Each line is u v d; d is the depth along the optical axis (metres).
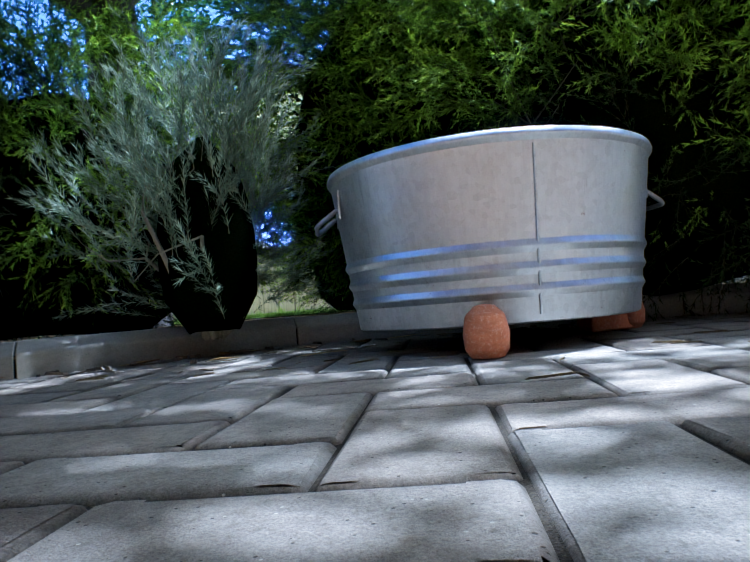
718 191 1.249
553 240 0.836
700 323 1.140
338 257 1.911
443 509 0.238
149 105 1.154
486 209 0.835
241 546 0.217
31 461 0.406
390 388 0.594
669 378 0.522
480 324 0.789
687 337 0.889
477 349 0.790
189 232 1.195
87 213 1.549
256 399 0.592
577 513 0.227
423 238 0.869
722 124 1.168
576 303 0.854
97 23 1.509
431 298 0.871
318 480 0.310
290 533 0.226
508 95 1.216
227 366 1.014
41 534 0.256
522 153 0.825
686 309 1.368
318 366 0.883
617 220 0.881
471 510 0.234
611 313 0.884
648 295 1.305
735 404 0.395
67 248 1.415
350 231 0.984
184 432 0.448
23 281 1.529
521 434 0.359
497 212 0.833
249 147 1.258
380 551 0.202
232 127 1.226
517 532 0.209
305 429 0.422
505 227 0.834
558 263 0.840
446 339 1.243
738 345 0.721
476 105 1.335
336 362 0.930
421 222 0.867
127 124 1.154
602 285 0.866
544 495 0.254
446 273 0.857
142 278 1.615
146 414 0.561
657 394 0.453
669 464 0.277
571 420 0.388
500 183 0.829
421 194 0.861
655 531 0.205
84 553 0.223
